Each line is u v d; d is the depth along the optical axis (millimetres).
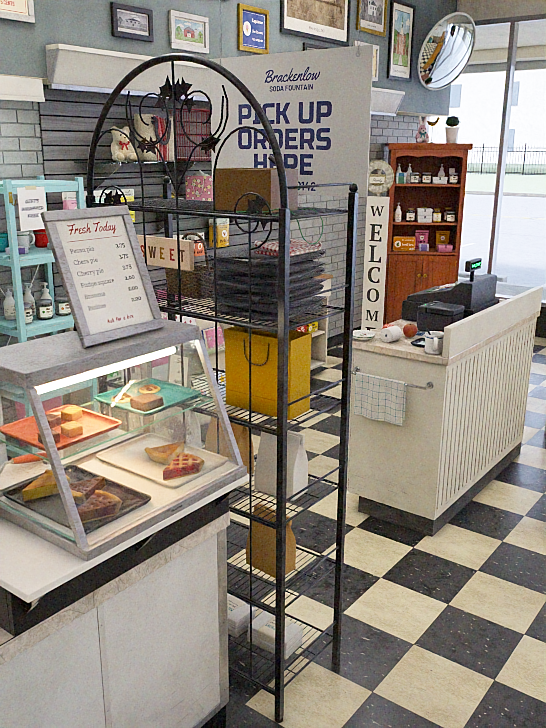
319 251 2099
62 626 1609
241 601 2606
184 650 1999
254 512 2403
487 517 3555
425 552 3243
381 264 6076
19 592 1430
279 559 2107
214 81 2496
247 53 4572
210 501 1830
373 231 6031
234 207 1919
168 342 1833
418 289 6748
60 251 1681
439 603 2879
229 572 3081
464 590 2965
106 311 1758
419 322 3552
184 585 1946
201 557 1985
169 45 4046
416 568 3118
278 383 1955
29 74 3393
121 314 1791
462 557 3204
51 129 3836
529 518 3547
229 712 2316
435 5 6431
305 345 2092
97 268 1762
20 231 3711
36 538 1617
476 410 3534
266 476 2271
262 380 2115
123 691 1824
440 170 6657
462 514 3582
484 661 2554
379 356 3319
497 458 3947
